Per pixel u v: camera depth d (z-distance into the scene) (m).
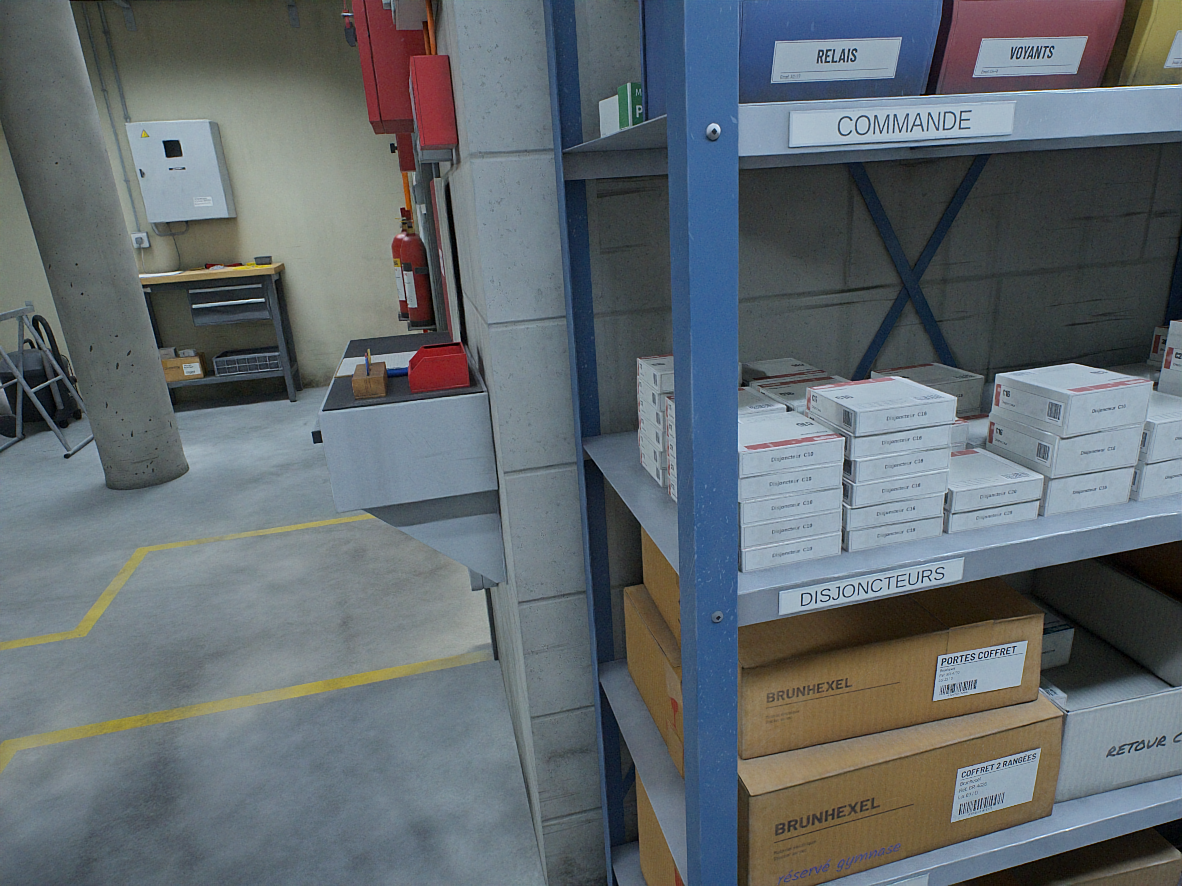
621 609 1.100
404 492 1.072
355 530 2.795
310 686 1.894
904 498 0.639
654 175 0.920
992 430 0.737
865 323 1.051
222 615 2.261
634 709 1.009
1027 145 1.018
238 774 1.612
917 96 0.505
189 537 2.832
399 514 1.130
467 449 1.075
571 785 1.177
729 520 0.568
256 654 2.048
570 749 1.155
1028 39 0.541
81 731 1.782
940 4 0.502
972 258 1.059
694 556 0.571
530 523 1.023
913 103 0.505
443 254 1.330
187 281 4.411
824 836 0.721
